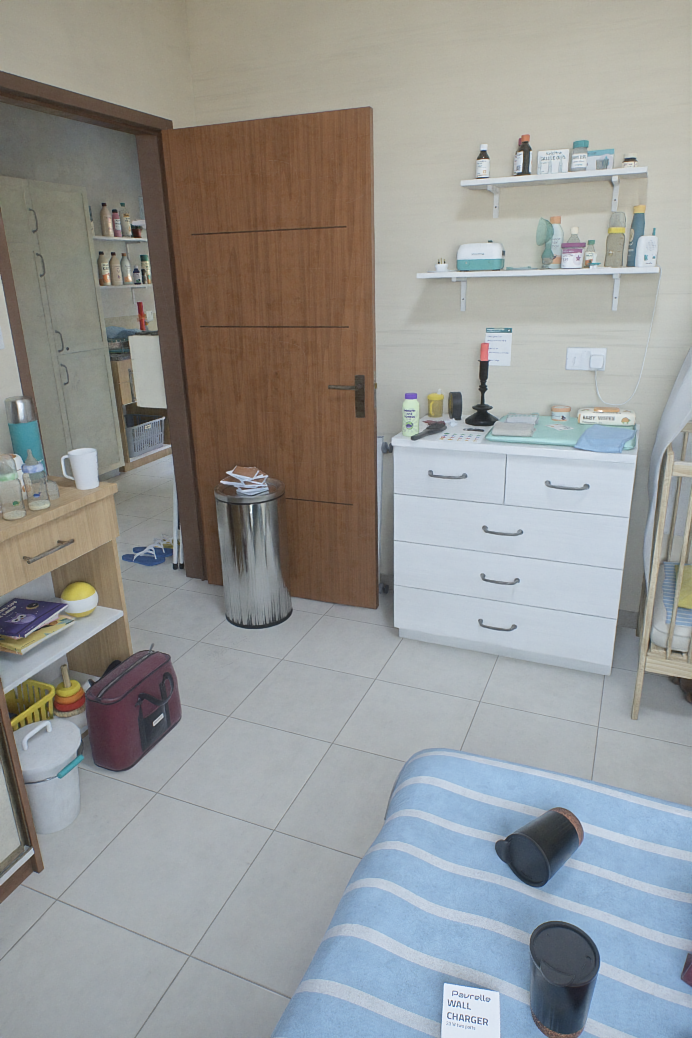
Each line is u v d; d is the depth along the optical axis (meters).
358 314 2.699
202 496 3.260
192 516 3.380
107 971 1.535
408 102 2.599
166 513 4.474
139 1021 1.430
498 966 1.002
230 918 1.653
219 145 2.680
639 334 2.544
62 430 4.718
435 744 2.235
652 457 2.309
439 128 2.586
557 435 2.395
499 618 2.610
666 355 2.531
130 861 1.822
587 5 2.289
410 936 1.041
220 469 3.173
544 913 1.082
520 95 2.448
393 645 2.830
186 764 2.176
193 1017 1.435
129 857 1.834
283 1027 0.943
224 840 1.881
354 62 2.628
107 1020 1.434
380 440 3.055
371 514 2.965
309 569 3.175
